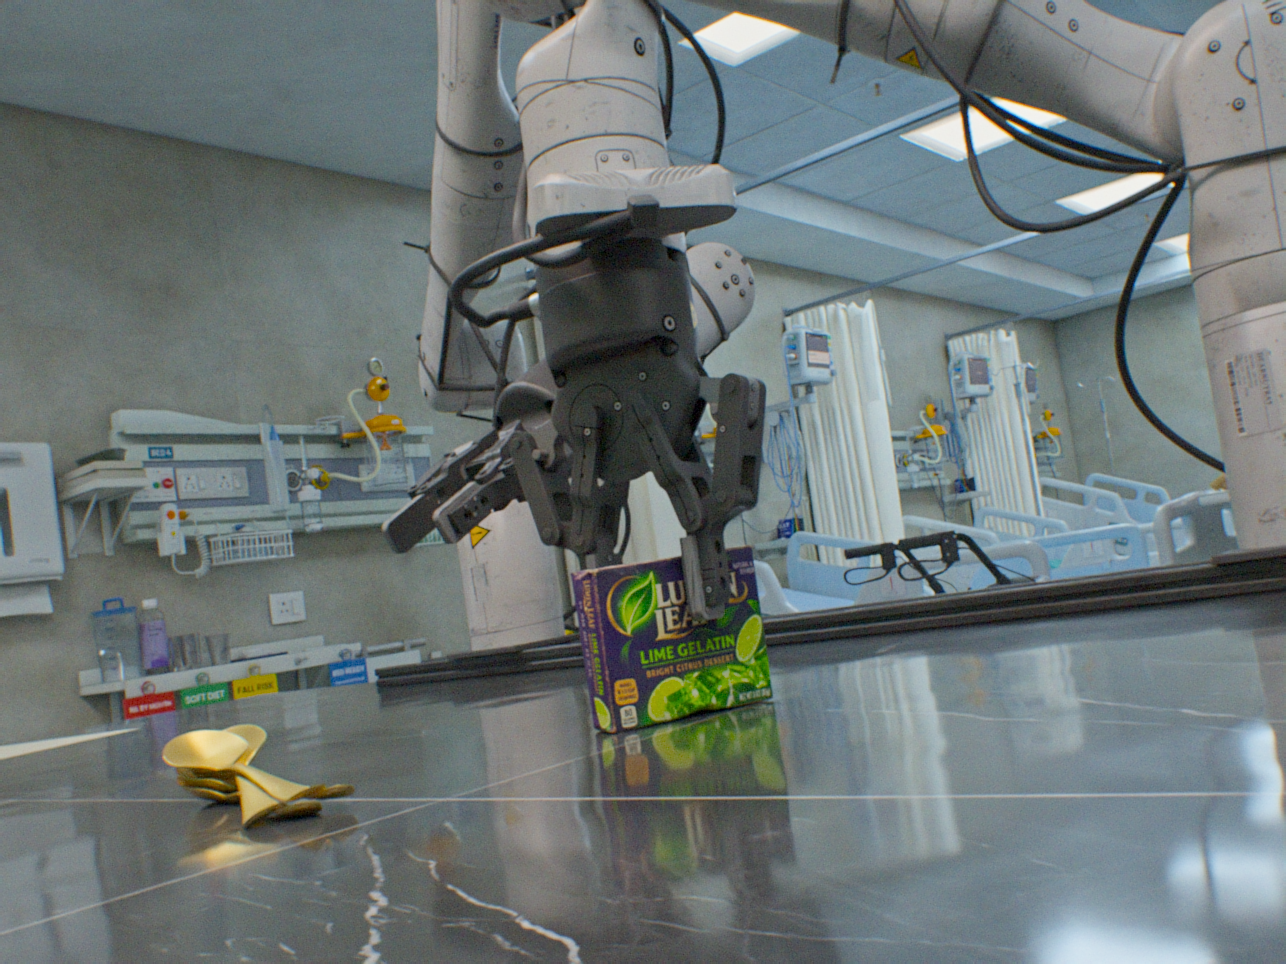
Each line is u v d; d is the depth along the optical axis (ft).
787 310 20.161
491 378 3.991
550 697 2.620
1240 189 2.390
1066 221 2.580
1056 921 0.612
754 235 18.431
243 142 12.175
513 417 2.679
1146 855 0.703
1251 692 1.222
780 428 18.217
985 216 21.346
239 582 11.613
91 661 10.395
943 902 0.675
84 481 10.112
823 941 0.640
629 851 0.938
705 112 14.614
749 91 14.183
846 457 19.394
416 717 2.643
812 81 14.171
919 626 2.912
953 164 18.115
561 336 1.804
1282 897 0.592
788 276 20.518
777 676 2.265
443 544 13.155
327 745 2.289
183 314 11.588
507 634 3.904
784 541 18.049
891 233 20.426
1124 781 0.908
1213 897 0.609
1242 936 0.549
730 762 1.308
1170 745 1.017
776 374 19.738
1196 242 2.488
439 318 3.813
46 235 10.663
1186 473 28.364
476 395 4.006
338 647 11.548
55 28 9.487
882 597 12.844
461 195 3.480
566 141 1.813
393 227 13.823
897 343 23.330
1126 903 0.622
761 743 1.415
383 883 0.961
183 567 11.189
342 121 12.048
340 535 12.605
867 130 16.091
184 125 11.576
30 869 1.314
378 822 1.272
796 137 15.941
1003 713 1.350
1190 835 0.731
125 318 11.122
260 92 11.140
